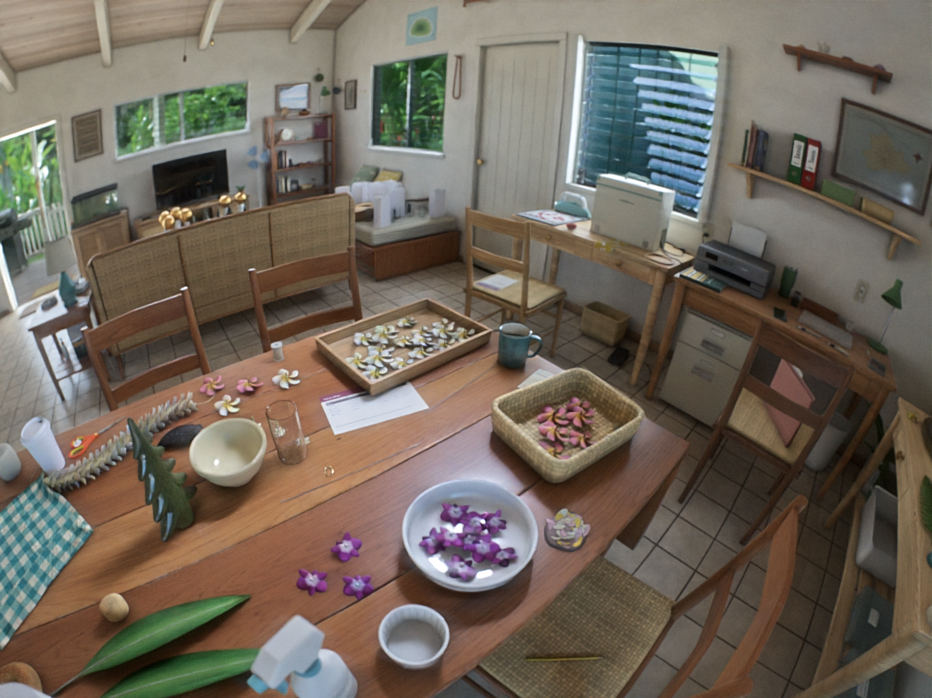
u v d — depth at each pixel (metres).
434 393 0.977
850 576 0.899
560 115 2.636
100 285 1.748
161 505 0.522
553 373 1.074
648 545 1.423
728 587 0.589
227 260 2.314
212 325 2.724
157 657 0.366
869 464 1.149
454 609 0.531
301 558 0.579
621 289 2.806
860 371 1.233
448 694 0.940
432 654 0.461
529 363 1.109
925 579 0.413
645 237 2.152
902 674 0.543
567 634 0.744
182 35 3.016
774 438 1.290
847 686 0.464
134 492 0.616
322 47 4.328
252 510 0.644
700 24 1.631
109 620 0.383
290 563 0.567
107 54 2.381
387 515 0.674
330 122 5.001
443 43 3.148
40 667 0.261
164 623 0.412
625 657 0.682
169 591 0.468
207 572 0.519
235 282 2.428
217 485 0.677
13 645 0.263
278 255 2.558
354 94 4.400
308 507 0.669
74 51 2.139
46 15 1.449
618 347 2.627
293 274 1.326
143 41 2.721
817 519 1.414
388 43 3.673
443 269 3.791
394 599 0.538
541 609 0.537
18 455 0.589
